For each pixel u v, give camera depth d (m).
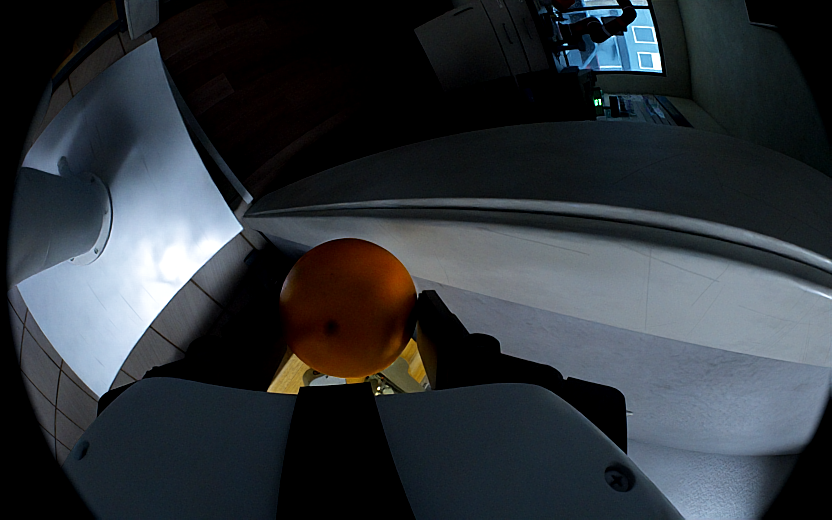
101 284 0.112
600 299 0.104
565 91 1.037
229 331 0.057
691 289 0.062
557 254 0.101
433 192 0.151
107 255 0.121
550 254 0.104
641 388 0.169
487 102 1.564
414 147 0.251
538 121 1.440
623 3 0.586
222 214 0.263
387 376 0.385
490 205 0.123
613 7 1.079
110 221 0.117
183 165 0.200
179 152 0.190
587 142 0.122
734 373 0.068
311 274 0.079
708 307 0.058
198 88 0.508
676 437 0.211
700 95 0.984
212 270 0.750
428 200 0.148
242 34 0.539
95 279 0.103
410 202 0.159
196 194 0.226
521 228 0.105
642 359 0.138
